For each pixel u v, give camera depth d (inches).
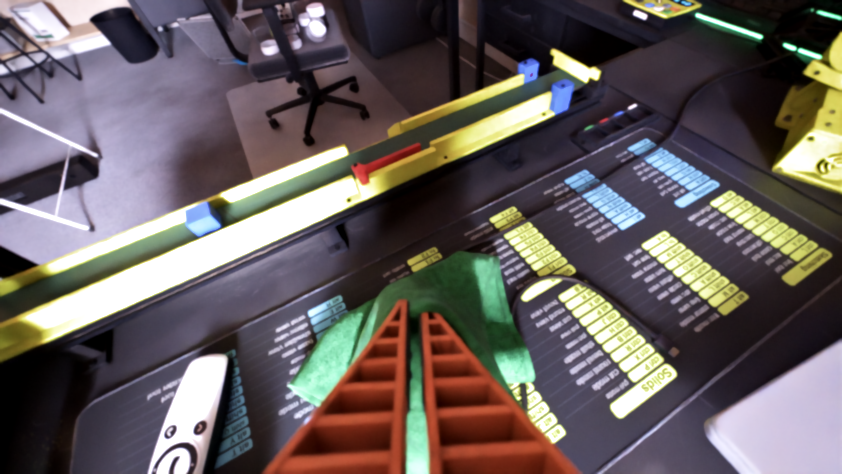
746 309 13.26
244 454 11.62
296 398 12.58
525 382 11.96
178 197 63.59
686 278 14.23
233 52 61.01
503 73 81.02
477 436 3.63
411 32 89.06
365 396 3.94
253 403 12.59
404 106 75.90
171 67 97.04
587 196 17.36
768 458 8.98
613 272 14.66
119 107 85.60
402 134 17.33
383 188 15.68
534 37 40.23
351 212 15.94
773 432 9.36
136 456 11.84
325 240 16.11
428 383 3.99
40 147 77.45
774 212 15.88
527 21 40.07
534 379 12.33
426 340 4.85
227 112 80.19
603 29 31.65
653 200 16.87
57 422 12.88
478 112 17.96
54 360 14.40
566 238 15.91
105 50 108.15
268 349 13.80
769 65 23.36
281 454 3.10
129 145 75.14
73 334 12.80
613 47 42.18
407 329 5.22
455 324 5.60
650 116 20.20
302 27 64.18
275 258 16.73
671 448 10.91
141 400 12.97
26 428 12.83
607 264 14.92
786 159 16.86
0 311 12.74
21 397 13.56
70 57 106.98
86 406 12.98
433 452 3.10
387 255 16.10
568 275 14.75
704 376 11.96
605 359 12.55
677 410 11.38
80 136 78.91
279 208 14.18
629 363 12.41
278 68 57.74
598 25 31.92
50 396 13.49
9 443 12.56
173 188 65.25
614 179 17.92
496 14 44.27
